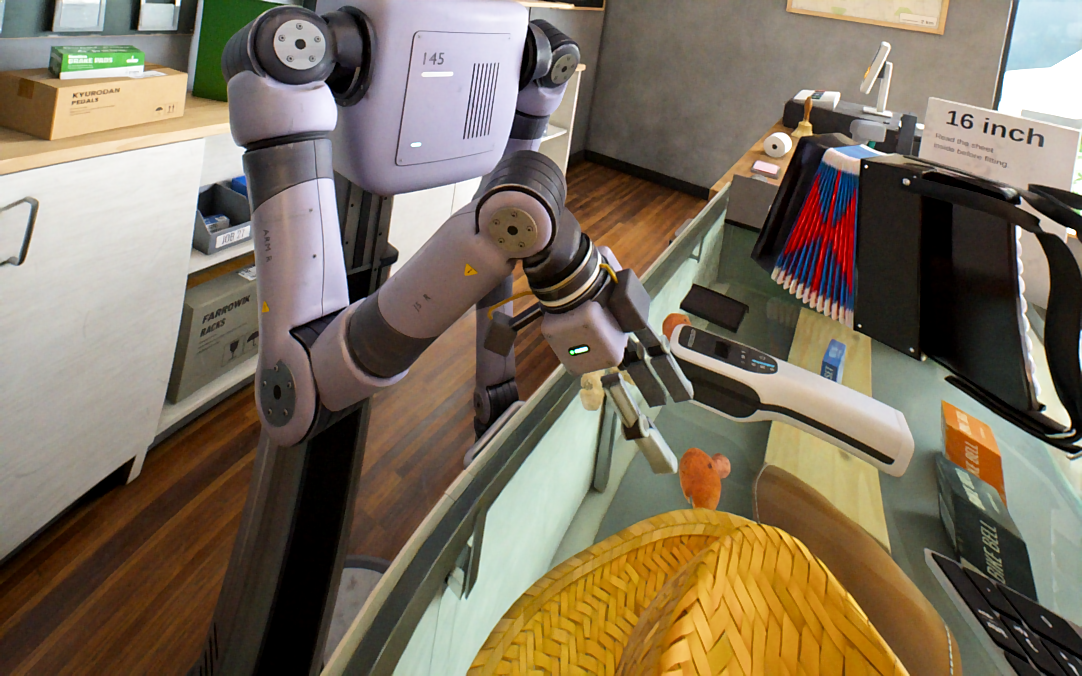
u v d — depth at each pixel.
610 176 4.331
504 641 0.408
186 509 1.540
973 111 1.088
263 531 0.932
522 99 0.981
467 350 2.190
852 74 3.741
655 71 4.375
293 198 0.607
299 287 0.584
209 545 1.475
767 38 3.995
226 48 0.672
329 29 0.687
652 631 0.320
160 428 1.627
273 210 0.601
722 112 4.127
